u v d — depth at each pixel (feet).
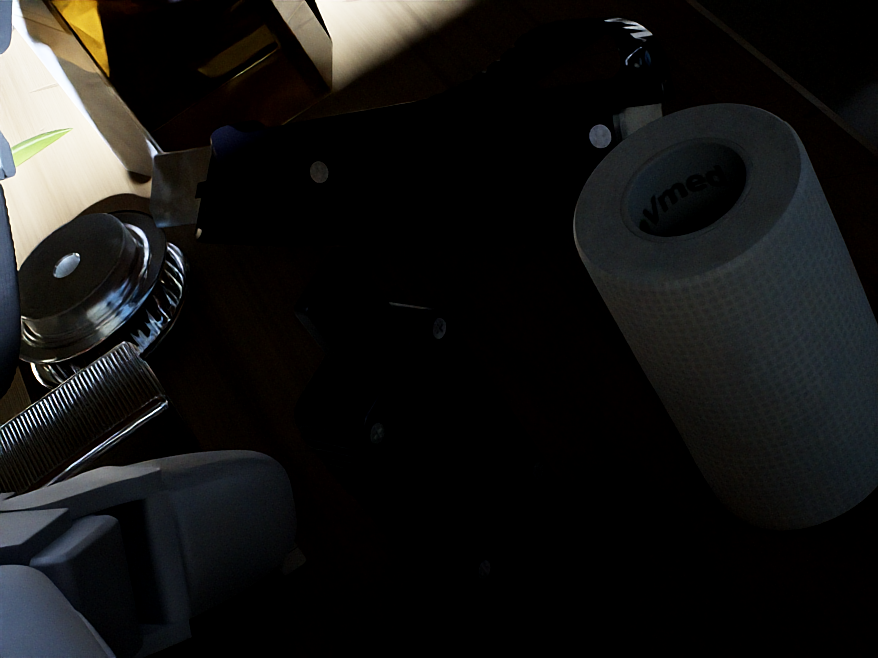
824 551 1.101
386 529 1.060
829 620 1.066
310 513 1.332
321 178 1.472
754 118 1.016
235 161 1.506
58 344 1.537
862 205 1.276
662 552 1.160
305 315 0.927
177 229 1.651
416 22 1.692
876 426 1.079
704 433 1.072
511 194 1.396
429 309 0.997
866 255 1.244
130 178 1.745
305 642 1.251
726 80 1.434
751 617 1.095
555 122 1.367
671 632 1.116
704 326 0.982
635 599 1.146
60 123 1.882
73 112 1.885
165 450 1.175
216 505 0.870
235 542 0.877
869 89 5.515
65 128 1.870
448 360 1.011
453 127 1.407
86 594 0.740
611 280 0.988
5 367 0.828
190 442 1.182
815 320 1.002
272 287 1.529
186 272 1.591
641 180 1.032
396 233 1.456
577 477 1.236
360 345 0.961
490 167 1.400
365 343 0.964
